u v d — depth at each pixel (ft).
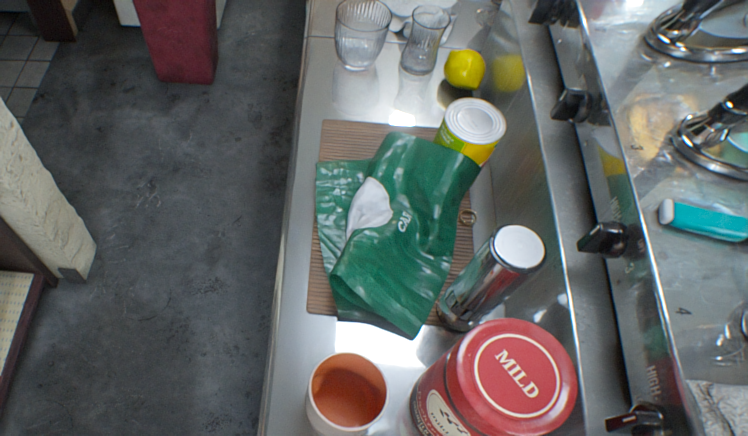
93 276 4.946
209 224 5.222
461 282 1.697
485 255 1.506
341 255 1.878
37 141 5.713
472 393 1.319
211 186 5.439
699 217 1.291
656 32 1.620
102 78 6.162
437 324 1.937
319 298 1.984
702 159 1.393
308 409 1.674
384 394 1.609
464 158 1.979
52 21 6.169
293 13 6.718
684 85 1.562
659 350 1.237
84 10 6.588
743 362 1.153
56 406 4.378
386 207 2.107
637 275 1.355
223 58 6.319
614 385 1.396
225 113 5.907
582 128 1.710
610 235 1.387
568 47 1.837
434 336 1.927
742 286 1.241
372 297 1.876
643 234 1.316
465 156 1.978
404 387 1.839
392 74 2.554
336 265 1.849
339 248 2.077
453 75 2.406
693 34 1.604
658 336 1.246
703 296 1.228
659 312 1.251
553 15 1.875
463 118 1.970
